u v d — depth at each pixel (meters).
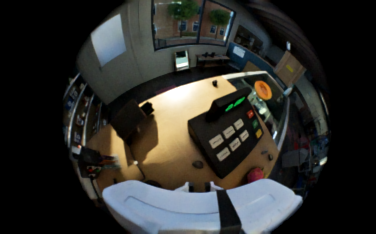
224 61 2.548
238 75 0.578
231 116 0.267
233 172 0.244
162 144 0.271
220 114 0.228
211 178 0.230
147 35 0.790
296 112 2.432
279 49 1.994
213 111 0.201
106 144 0.204
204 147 0.217
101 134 0.215
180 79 1.861
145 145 0.257
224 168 0.212
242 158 0.236
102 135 0.215
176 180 0.215
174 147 0.272
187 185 0.094
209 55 1.843
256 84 0.455
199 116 0.248
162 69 1.758
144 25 0.544
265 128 0.358
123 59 0.872
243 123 0.274
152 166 0.224
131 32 0.506
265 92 0.424
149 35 0.816
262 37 1.711
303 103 1.926
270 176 0.912
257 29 1.263
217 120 0.249
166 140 0.280
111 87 1.089
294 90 2.431
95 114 0.684
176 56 1.530
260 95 0.426
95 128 0.570
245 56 1.731
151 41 0.965
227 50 2.124
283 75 1.007
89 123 0.481
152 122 0.305
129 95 1.480
